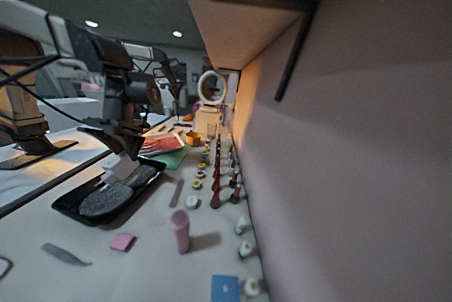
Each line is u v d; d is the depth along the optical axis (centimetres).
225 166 47.1
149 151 48.7
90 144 49.4
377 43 8.6
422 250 5.9
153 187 34.2
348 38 10.6
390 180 7.2
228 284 18.6
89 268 18.7
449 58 5.8
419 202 6.1
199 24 23.5
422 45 6.6
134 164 31.3
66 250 20.3
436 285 5.5
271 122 24.0
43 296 15.9
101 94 223.9
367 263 7.8
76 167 37.2
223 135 78.3
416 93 6.6
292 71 18.7
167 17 314.4
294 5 15.0
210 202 30.3
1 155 38.0
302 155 14.6
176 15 300.4
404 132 6.9
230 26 22.9
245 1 15.3
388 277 6.9
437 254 5.5
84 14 349.5
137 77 23.0
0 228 22.0
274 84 24.5
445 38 5.9
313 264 11.6
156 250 21.5
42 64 20.1
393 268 6.7
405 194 6.6
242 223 22.6
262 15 18.6
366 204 8.2
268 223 20.8
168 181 36.8
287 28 21.7
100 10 317.8
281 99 21.1
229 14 19.3
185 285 18.1
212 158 51.4
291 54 18.2
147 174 36.7
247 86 49.7
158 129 75.9
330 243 10.2
